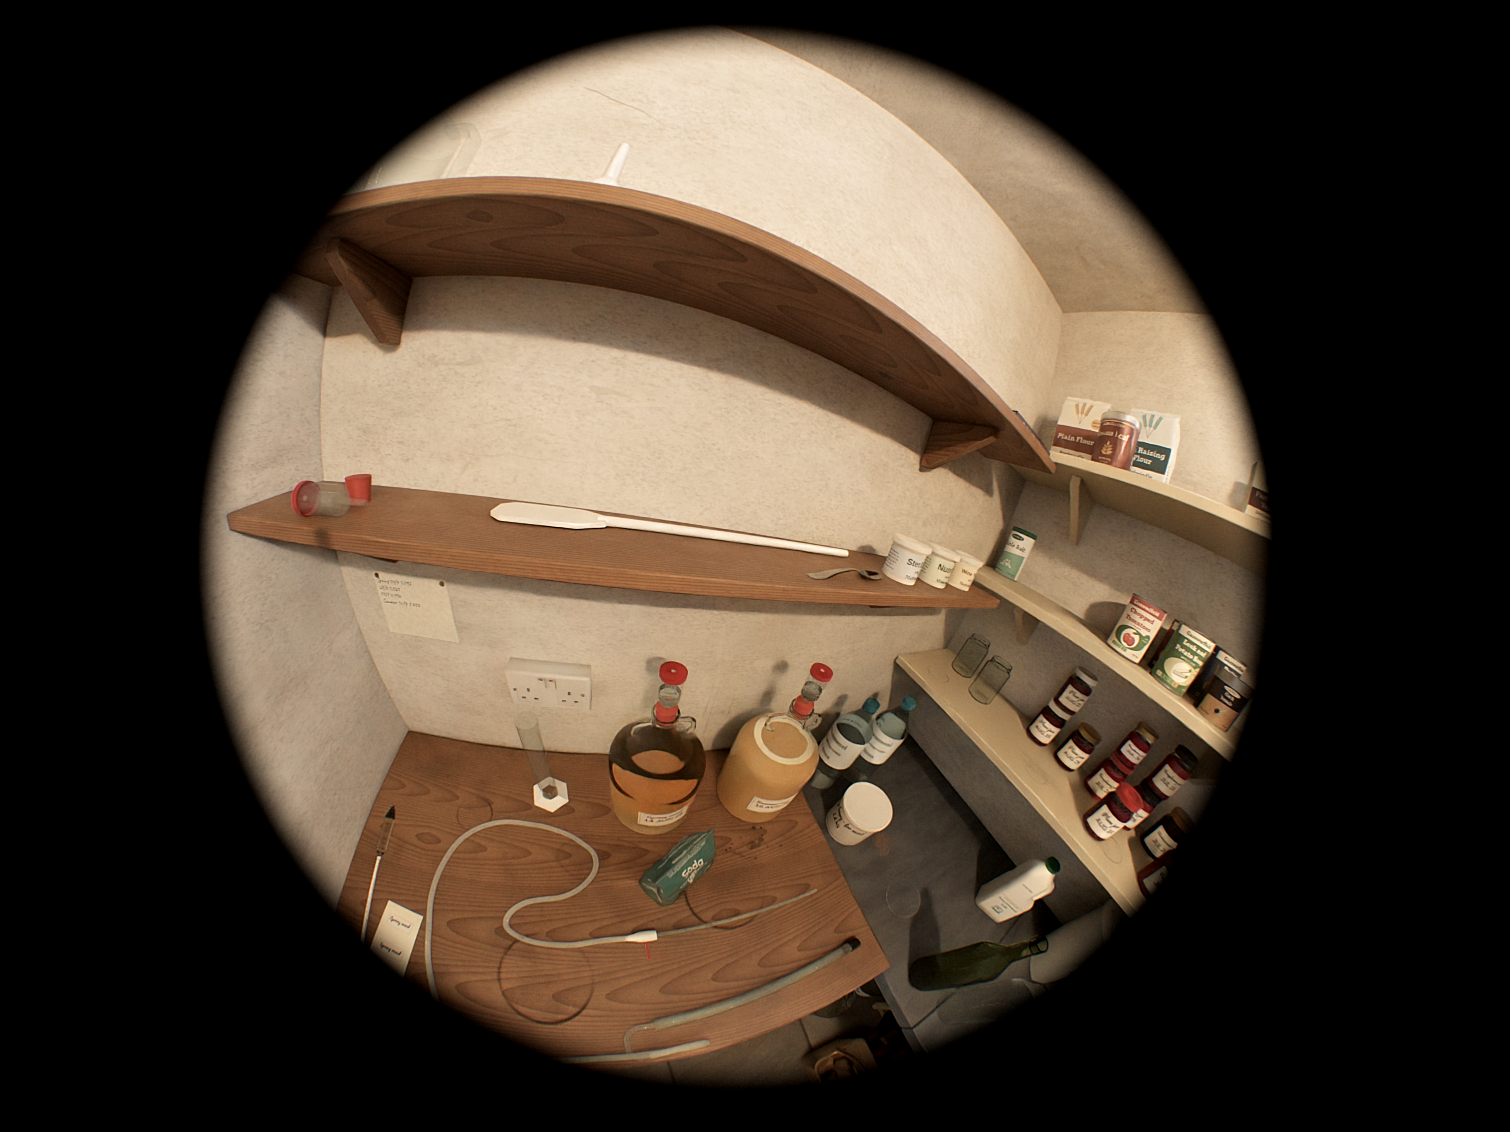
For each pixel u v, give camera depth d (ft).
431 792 1.066
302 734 0.465
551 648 1.435
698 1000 0.567
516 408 0.950
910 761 2.524
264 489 0.360
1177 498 0.591
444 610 1.150
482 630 1.270
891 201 0.868
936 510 1.823
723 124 0.559
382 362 0.635
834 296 0.669
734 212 0.812
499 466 1.018
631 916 0.930
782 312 0.864
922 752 2.652
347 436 0.675
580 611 1.402
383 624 1.050
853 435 1.422
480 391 0.868
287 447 0.436
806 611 1.834
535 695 1.390
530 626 1.349
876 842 1.683
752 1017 0.500
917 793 2.145
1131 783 0.788
